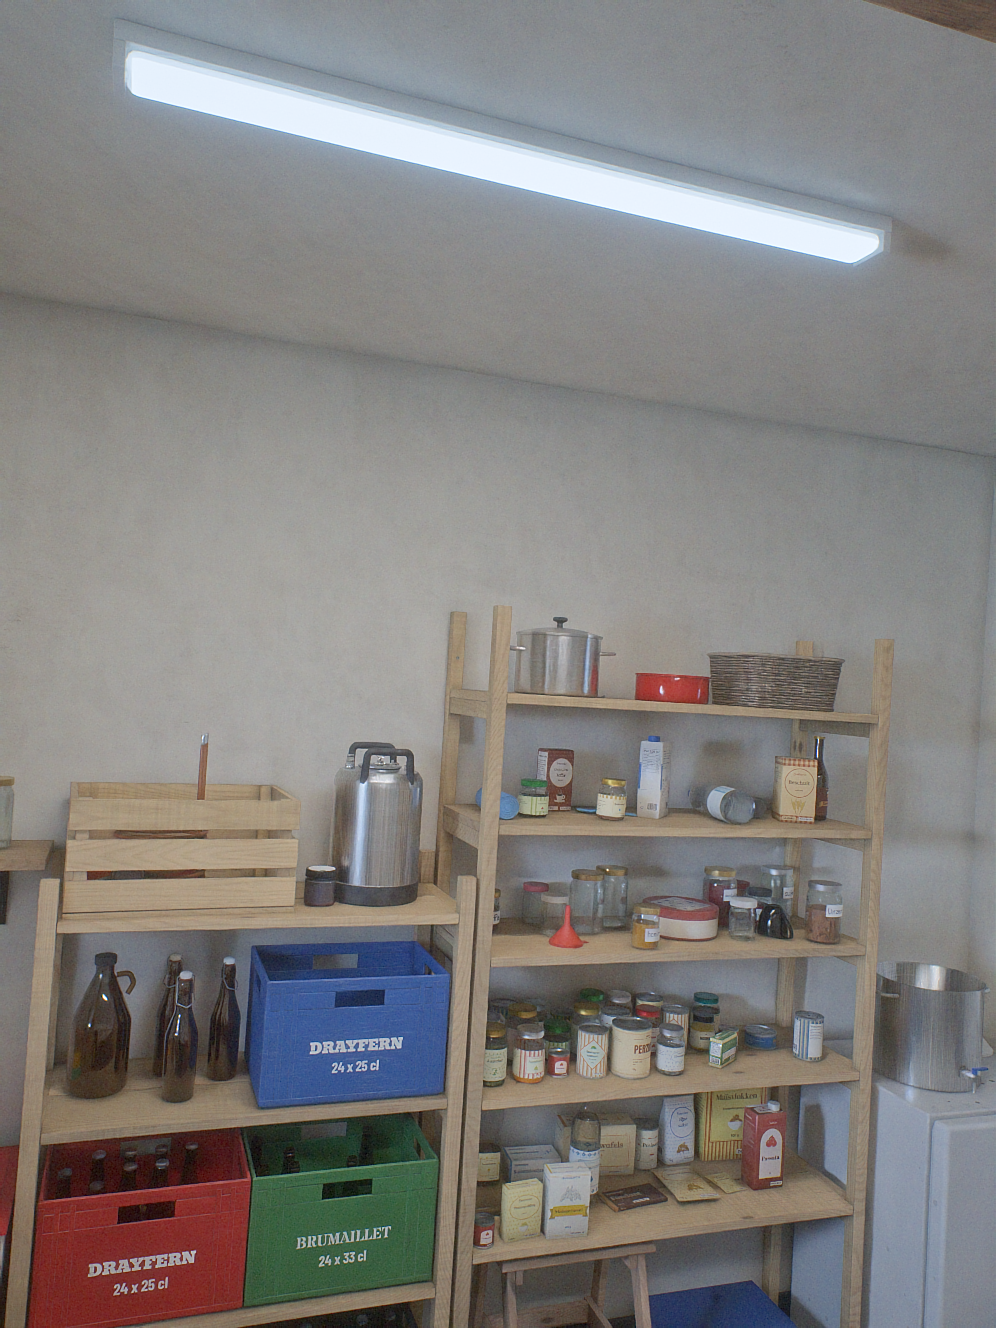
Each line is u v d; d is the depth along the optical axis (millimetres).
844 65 1327
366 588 2639
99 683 2431
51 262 2157
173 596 2483
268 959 2501
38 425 2383
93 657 2426
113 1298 2116
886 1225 2692
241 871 2505
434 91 1437
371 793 2353
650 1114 2922
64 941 2411
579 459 2833
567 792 2693
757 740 3029
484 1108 2355
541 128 1514
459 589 2722
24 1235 2041
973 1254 2543
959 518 3266
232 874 2497
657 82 1385
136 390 2452
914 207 1688
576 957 2428
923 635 3224
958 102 1394
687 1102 2897
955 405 2767
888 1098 2709
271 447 2557
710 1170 2834
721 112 1446
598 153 1546
